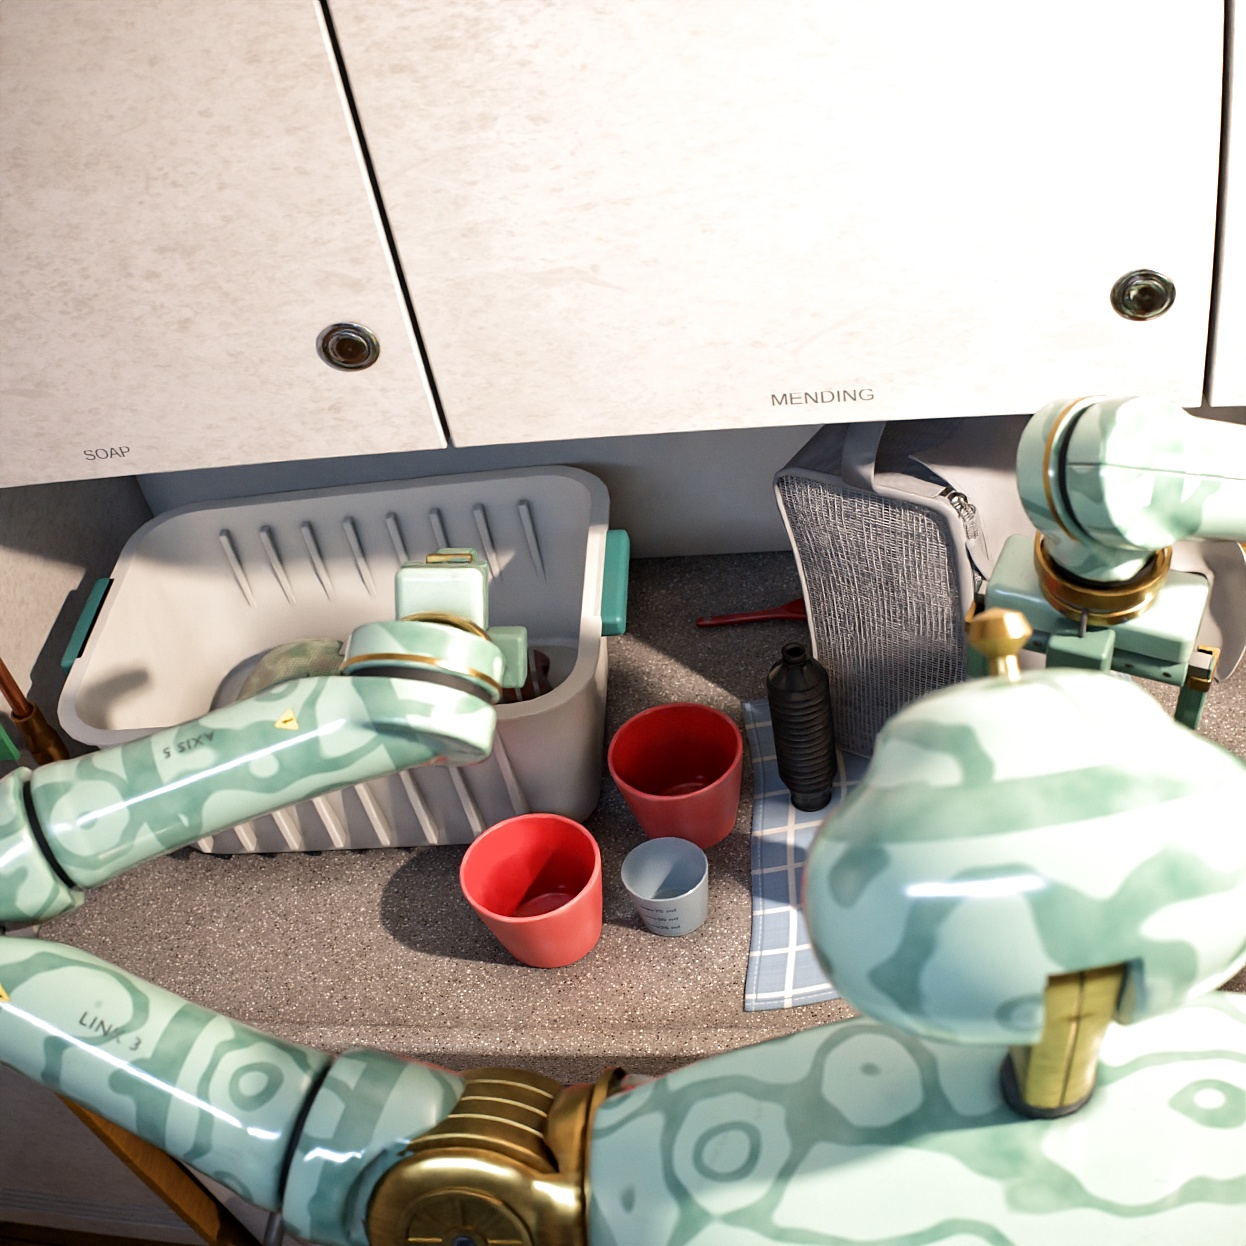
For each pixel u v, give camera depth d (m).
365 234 0.847
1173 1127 0.533
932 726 0.502
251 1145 0.631
